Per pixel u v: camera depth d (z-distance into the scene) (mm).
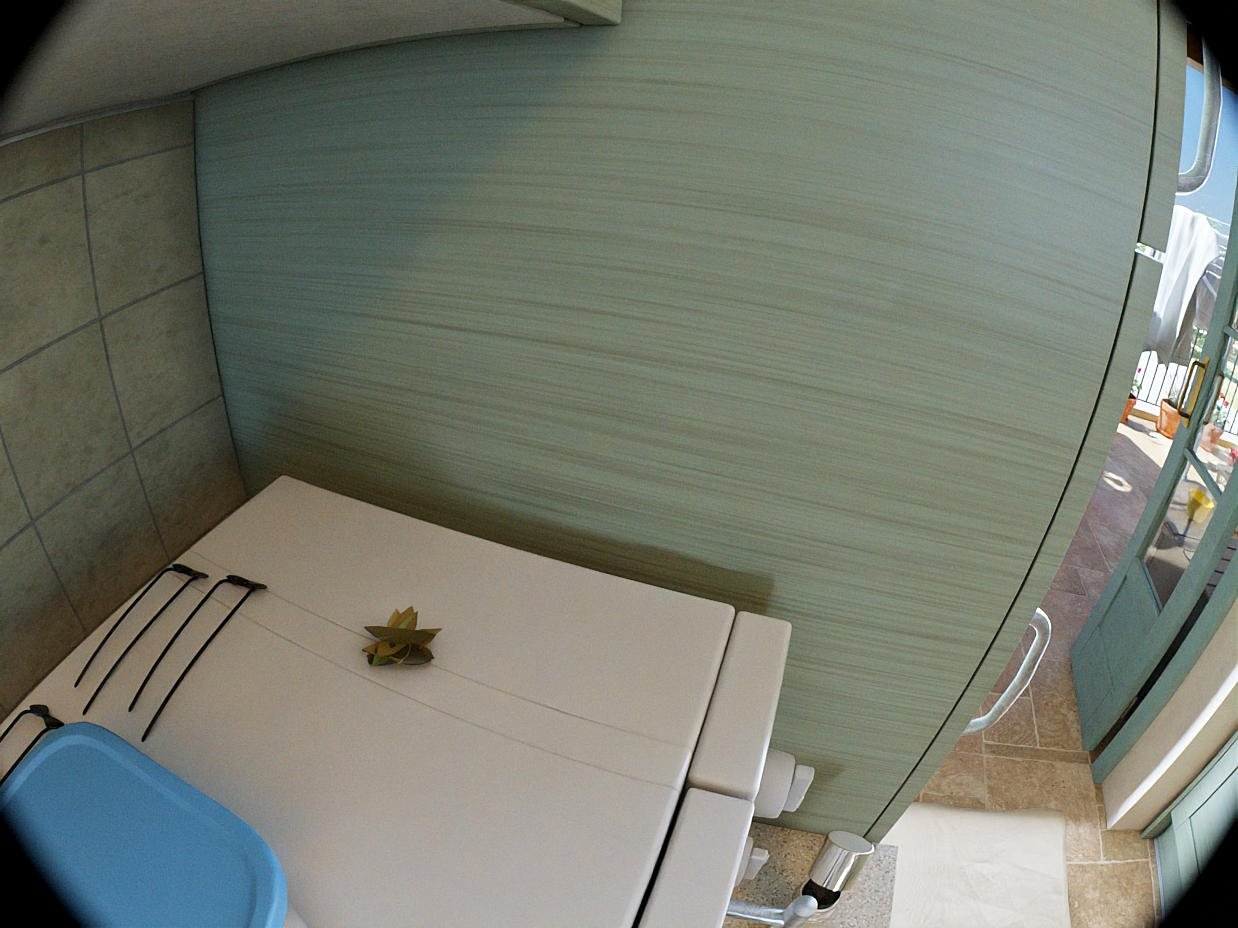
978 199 231
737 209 271
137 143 294
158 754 204
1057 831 1187
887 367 281
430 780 226
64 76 127
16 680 256
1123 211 204
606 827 215
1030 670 361
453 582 331
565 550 395
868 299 270
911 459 297
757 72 238
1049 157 208
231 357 422
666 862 204
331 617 298
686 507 352
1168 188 189
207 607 289
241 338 409
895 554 323
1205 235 2091
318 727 239
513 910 180
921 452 293
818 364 292
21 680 261
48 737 138
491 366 350
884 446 299
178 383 394
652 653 298
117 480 349
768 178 259
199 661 256
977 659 335
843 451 307
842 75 226
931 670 350
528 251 312
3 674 245
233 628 280
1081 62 180
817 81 231
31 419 268
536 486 379
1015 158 215
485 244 317
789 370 298
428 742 242
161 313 363
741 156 259
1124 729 1253
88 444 319
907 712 371
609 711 266
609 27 246
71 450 305
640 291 304
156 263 346
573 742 250
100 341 314
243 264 377
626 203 285
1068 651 1798
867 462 306
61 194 249
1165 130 176
